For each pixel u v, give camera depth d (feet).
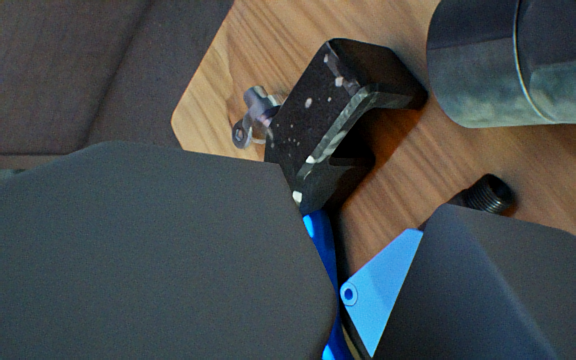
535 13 0.526
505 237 0.178
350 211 0.853
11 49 5.866
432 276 0.195
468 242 0.173
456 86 0.593
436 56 0.599
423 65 0.769
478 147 0.719
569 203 0.646
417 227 0.732
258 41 0.981
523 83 0.549
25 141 6.759
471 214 0.190
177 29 5.855
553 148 0.658
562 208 0.651
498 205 0.661
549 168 0.661
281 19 0.944
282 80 0.944
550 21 0.516
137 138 6.363
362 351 0.841
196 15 5.646
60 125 6.823
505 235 0.179
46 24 5.846
